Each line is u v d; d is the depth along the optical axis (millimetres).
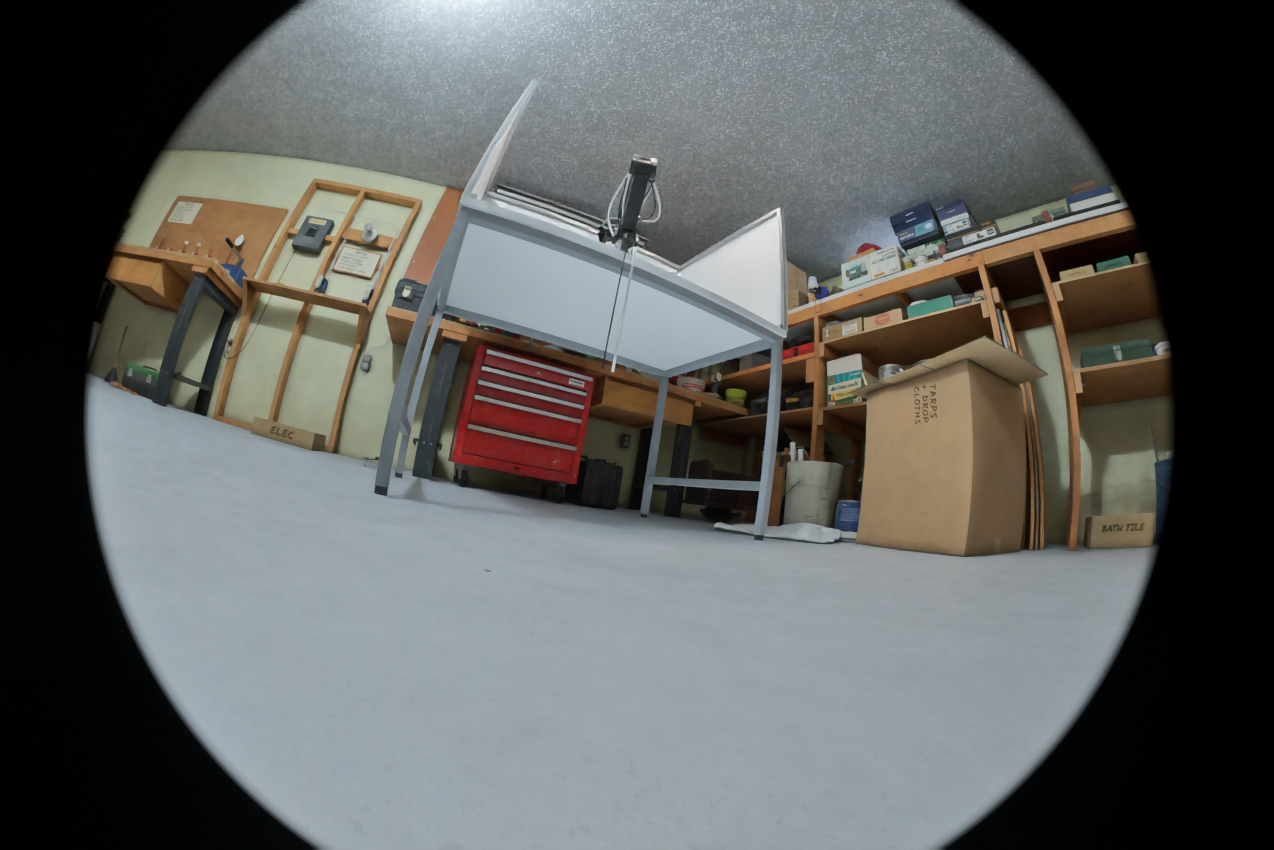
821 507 1698
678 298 1270
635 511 2591
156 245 1168
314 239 1900
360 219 2140
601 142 1998
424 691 129
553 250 1129
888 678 178
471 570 369
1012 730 77
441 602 253
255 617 120
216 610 102
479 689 146
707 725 142
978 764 66
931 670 176
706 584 491
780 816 72
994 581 458
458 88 1519
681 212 2602
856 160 1694
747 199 2322
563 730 126
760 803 81
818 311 2334
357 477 1011
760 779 96
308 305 1901
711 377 2939
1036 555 762
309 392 1954
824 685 181
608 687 176
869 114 1334
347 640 146
